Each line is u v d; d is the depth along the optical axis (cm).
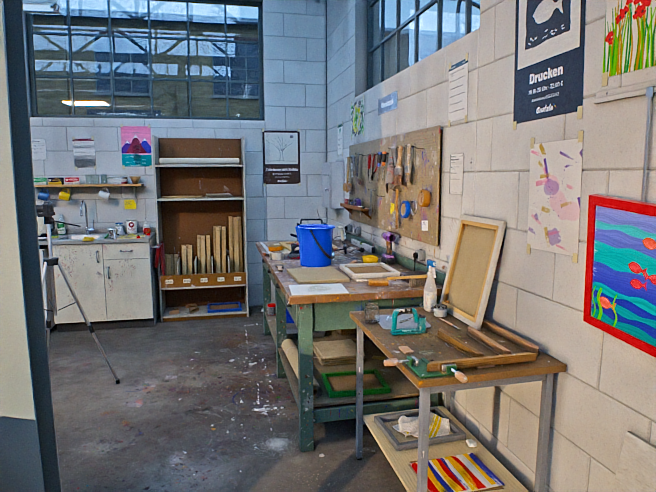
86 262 465.8
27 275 141.0
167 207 530.3
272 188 555.3
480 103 236.0
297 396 282.5
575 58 171.8
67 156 503.6
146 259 477.9
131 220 510.9
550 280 190.0
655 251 136.7
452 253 256.0
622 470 151.6
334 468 252.3
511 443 218.7
